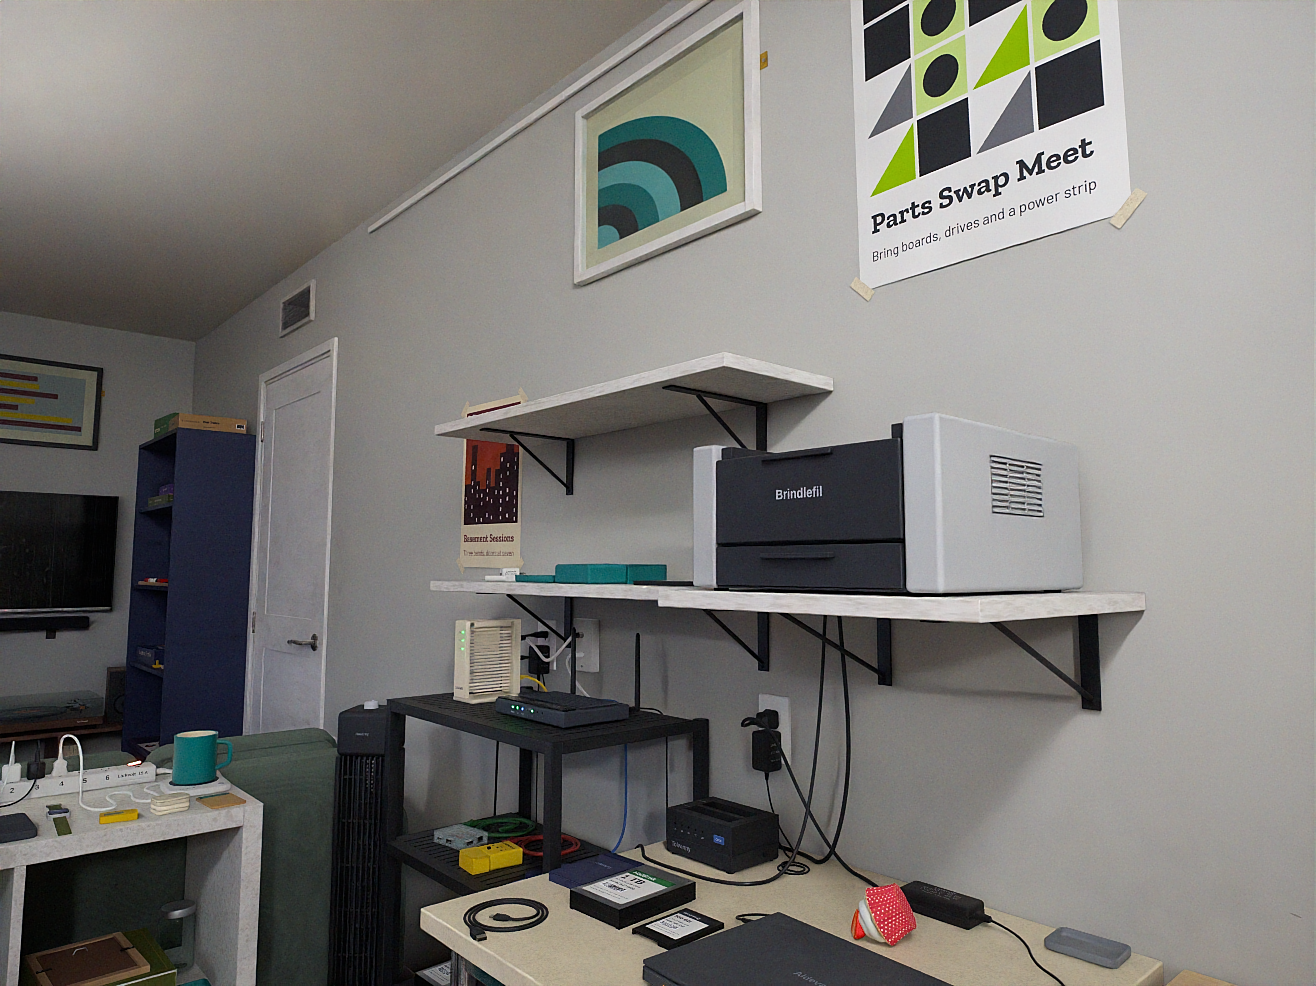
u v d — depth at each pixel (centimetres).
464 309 245.2
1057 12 121.3
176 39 199.5
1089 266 116.2
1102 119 116.0
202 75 214.0
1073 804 113.4
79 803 167.4
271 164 261.1
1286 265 99.6
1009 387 123.5
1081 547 114.7
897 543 89.3
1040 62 122.6
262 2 186.3
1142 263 111.3
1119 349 112.7
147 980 158.8
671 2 185.3
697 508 111.6
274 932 207.4
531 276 220.0
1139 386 110.6
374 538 280.4
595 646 188.9
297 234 315.9
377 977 192.4
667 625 173.8
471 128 239.4
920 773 130.1
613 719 155.9
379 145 249.2
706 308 171.2
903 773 132.2
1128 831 108.2
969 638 125.6
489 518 226.7
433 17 191.2
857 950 100.4
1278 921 96.3
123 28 195.5
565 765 196.1
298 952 210.5
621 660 183.8
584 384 200.0
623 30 195.6
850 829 138.6
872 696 137.2
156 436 404.2
